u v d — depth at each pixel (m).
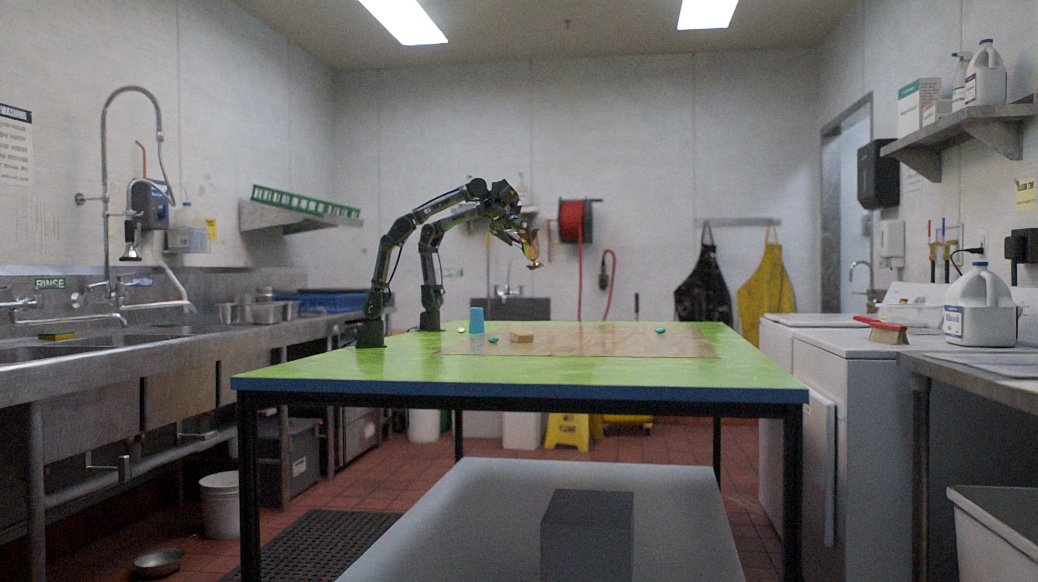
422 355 2.066
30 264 2.751
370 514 3.351
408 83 5.541
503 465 3.368
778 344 2.984
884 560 2.041
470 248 5.502
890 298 3.260
